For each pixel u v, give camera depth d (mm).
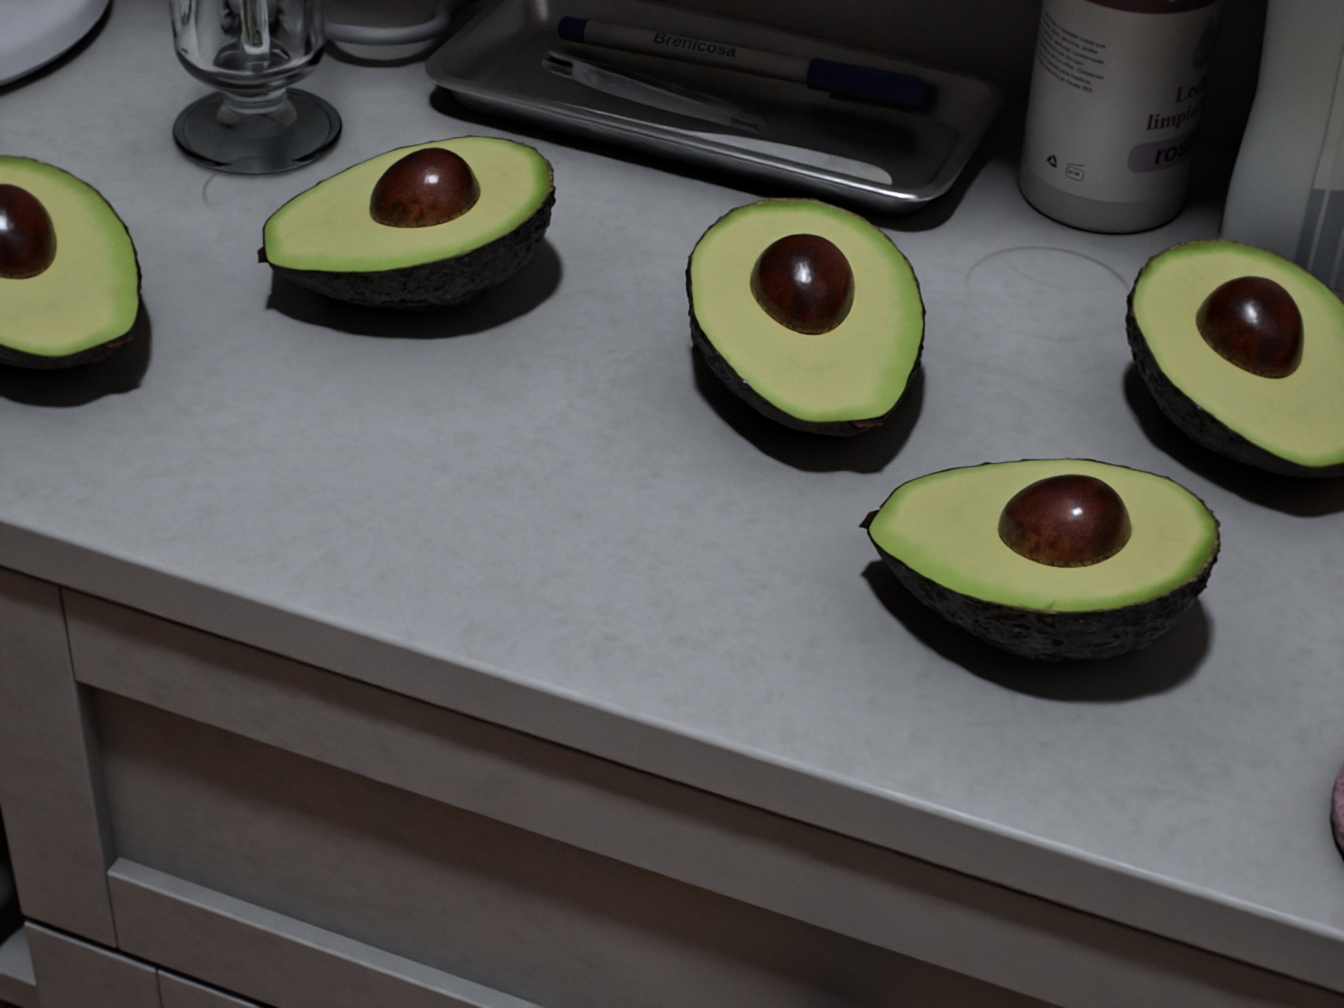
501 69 955
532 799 715
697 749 670
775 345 761
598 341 813
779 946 722
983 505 703
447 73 928
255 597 706
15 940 943
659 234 867
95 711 786
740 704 677
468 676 689
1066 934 661
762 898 701
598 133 906
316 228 811
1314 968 628
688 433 774
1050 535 670
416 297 795
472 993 788
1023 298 843
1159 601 654
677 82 951
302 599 705
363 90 941
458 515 738
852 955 712
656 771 682
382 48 968
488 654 689
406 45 970
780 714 674
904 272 787
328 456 758
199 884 820
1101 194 866
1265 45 793
